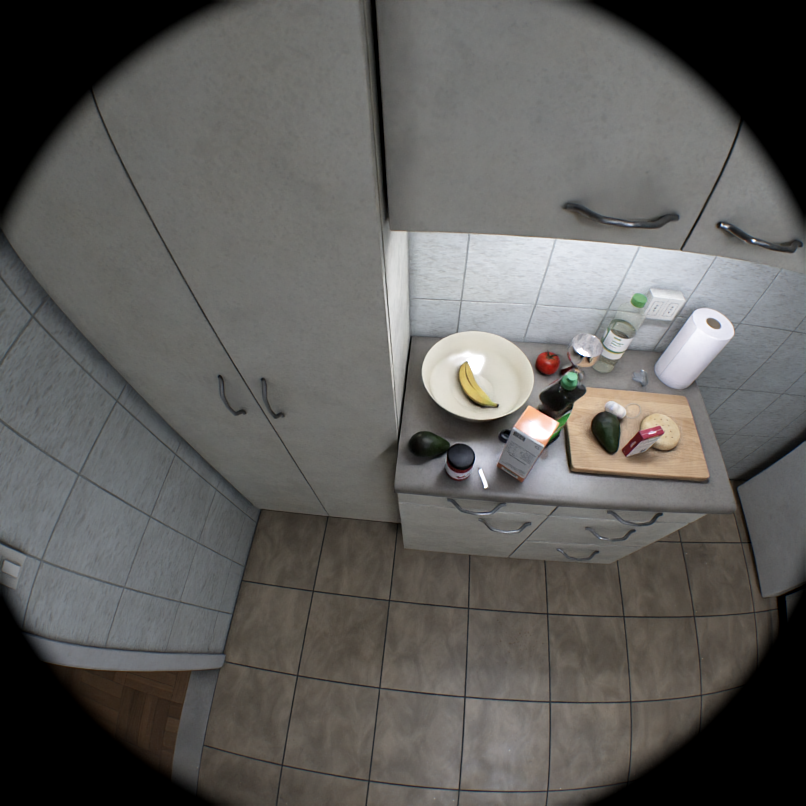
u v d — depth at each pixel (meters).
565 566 1.639
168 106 0.388
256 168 0.451
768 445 1.507
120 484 0.938
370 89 0.384
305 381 0.831
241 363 0.800
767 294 0.896
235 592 1.596
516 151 0.442
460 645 1.489
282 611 1.578
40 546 0.694
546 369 1.068
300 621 1.555
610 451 0.918
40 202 0.493
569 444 0.952
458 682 1.415
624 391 1.032
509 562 1.661
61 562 0.748
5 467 0.616
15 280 0.608
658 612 1.507
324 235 0.526
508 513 1.087
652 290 0.943
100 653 0.827
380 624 1.543
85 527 0.823
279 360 0.778
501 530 1.122
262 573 1.666
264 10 0.306
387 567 1.668
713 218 0.467
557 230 0.523
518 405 0.958
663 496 0.887
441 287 1.031
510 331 1.140
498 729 1.316
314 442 1.082
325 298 0.625
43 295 0.680
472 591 1.602
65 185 0.471
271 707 1.376
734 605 1.485
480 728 1.322
